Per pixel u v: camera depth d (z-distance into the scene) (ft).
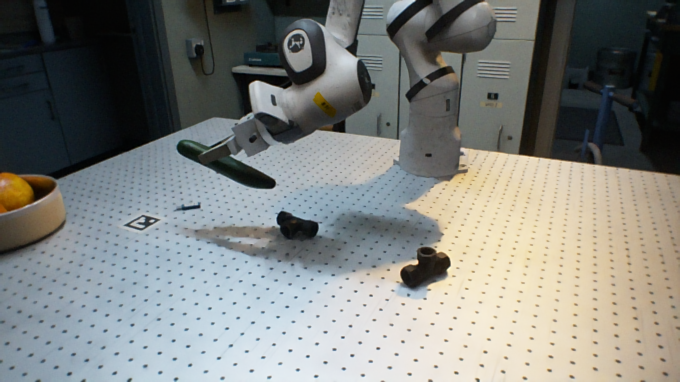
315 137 4.659
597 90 6.242
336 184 3.609
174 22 7.517
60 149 10.331
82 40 10.467
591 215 3.069
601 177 3.625
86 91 10.670
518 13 6.607
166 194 3.508
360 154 4.195
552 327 2.115
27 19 10.285
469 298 2.318
